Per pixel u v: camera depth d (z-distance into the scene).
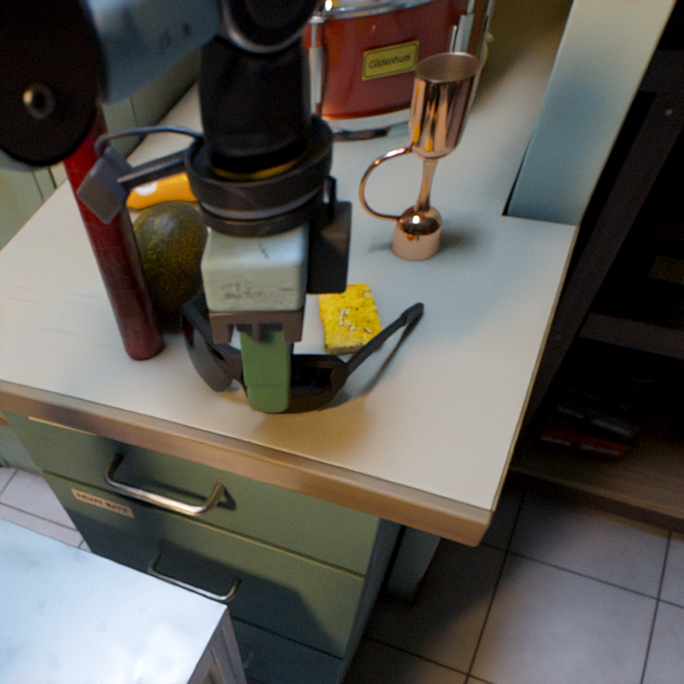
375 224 0.472
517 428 0.358
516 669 1.048
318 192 0.249
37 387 0.463
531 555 1.136
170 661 0.515
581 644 1.042
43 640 0.550
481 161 0.485
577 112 0.373
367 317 0.412
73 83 0.165
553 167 0.409
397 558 1.025
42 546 0.597
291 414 0.399
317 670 0.840
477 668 1.064
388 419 0.381
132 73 0.185
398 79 0.489
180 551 0.682
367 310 0.416
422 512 0.355
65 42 0.155
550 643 1.055
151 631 0.531
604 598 1.068
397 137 0.524
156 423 0.419
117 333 0.472
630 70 0.341
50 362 0.473
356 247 0.463
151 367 0.446
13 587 0.583
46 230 0.567
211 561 0.665
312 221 0.268
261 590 0.672
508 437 0.357
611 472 1.071
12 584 0.585
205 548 0.640
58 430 0.551
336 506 0.447
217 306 0.276
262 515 0.516
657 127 0.572
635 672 1.000
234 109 0.213
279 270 0.251
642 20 0.319
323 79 0.494
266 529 0.535
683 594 1.039
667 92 0.539
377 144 0.525
